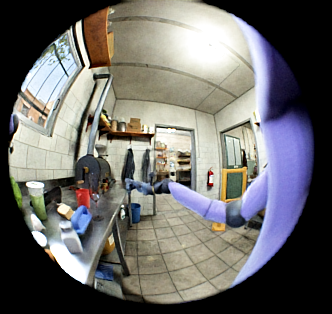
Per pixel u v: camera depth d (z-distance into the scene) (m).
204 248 0.728
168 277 0.349
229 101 1.907
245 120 1.573
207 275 0.283
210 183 2.067
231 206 0.197
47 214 0.144
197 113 2.510
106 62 0.705
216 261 0.448
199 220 1.477
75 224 0.155
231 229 0.955
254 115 1.209
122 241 0.722
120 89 1.726
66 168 0.626
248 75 0.963
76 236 0.114
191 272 0.383
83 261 0.064
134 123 1.799
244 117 1.593
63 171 0.578
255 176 2.608
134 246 0.818
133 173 1.831
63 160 0.587
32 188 0.098
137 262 0.546
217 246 0.697
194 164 2.223
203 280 0.227
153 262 0.571
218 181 2.311
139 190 0.424
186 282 0.252
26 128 0.149
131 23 0.406
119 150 1.868
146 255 0.680
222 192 1.213
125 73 1.320
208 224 1.284
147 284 0.243
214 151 2.428
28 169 0.176
